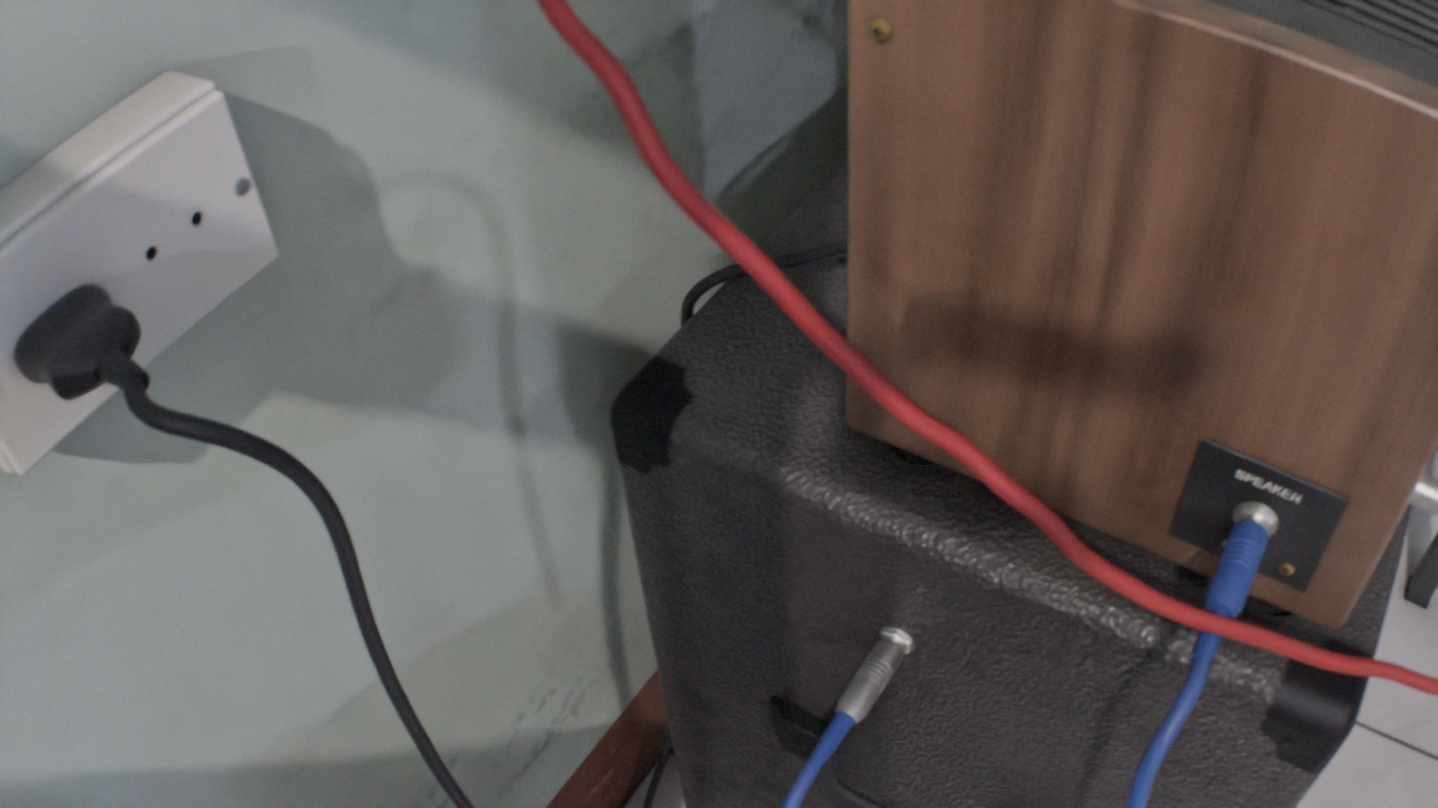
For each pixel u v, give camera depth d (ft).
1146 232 1.064
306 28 1.252
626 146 1.902
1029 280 1.189
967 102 1.086
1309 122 0.883
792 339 1.690
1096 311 1.163
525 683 2.290
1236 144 0.943
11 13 0.906
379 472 1.680
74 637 1.272
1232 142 0.944
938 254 1.238
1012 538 1.415
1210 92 0.925
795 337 1.692
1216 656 1.277
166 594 1.390
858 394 1.464
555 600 2.271
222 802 1.614
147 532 1.329
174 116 1.042
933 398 1.391
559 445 2.077
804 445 1.545
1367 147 0.861
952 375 1.347
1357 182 0.889
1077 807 1.624
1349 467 1.086
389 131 1.438
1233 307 1.057
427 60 1.443
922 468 1.481
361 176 1.428
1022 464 1.376
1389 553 1.344
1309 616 1.249
